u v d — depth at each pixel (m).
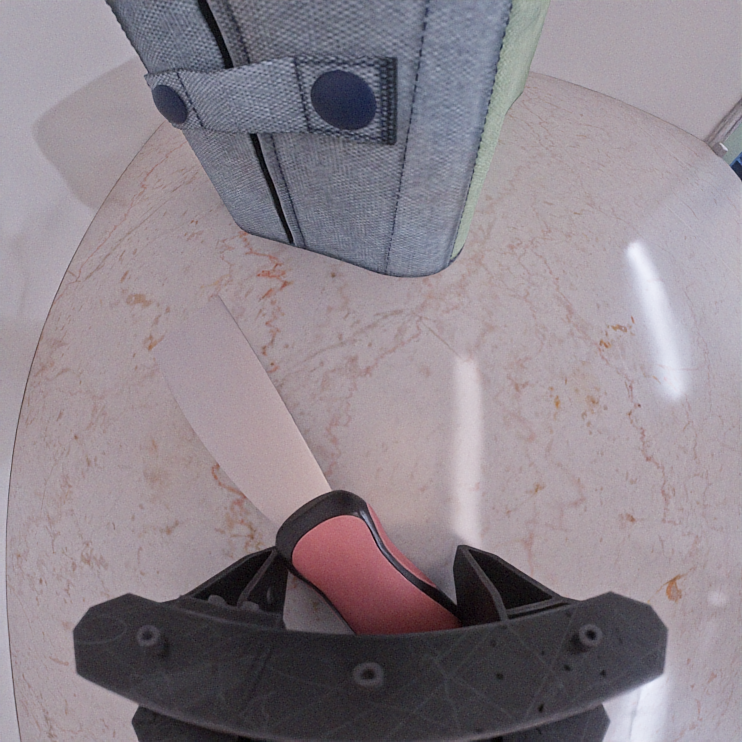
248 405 0.113
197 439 0.133
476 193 0.112
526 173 0.186
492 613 0.067
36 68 0.084
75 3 0.081
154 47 0.054
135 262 0.169
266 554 0.102
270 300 0.153
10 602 0.096
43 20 0.069
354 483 0.127
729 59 0.140
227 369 0.116
